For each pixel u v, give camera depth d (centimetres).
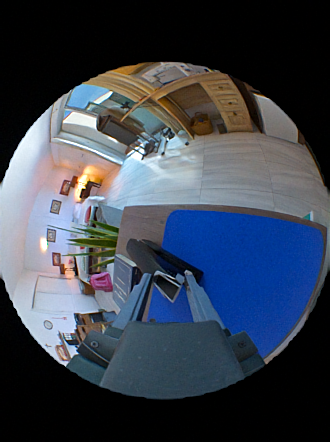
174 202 98.4
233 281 12.3
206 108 58.1
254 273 10.4
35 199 153.0
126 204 160.2
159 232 23.4
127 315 5.5
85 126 111.6
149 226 25.8
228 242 13.9
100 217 93.0
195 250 17.2
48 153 97.7
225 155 67.7
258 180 50.0
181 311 16.6
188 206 19.5
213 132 74.7
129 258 29.8
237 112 30.4
